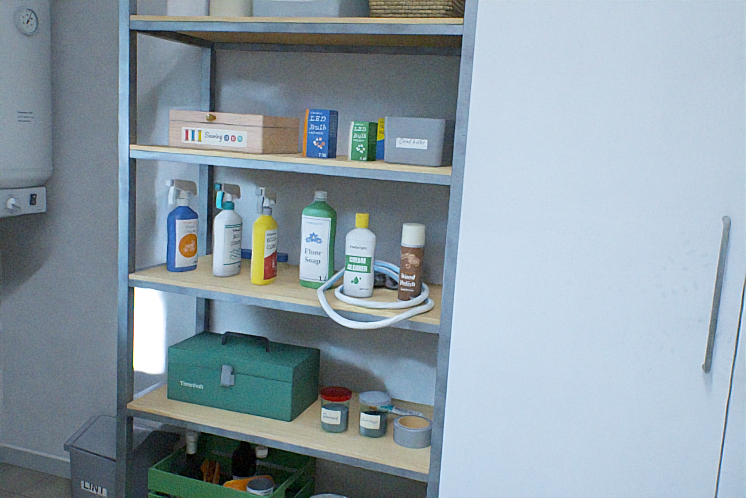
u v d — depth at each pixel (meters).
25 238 2.562
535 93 1.322
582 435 1.371
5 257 2.605
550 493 1.407
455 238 1.612
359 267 1.808
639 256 1.296
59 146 2.461
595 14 1.272
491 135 1.359
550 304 1.361
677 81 1.241
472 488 1.461
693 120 1.240
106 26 2.336
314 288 1.886
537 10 1.304
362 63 2.057
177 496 2.107
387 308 1.715
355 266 1.810
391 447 1.812
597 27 1.273
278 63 2.147
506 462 1.430
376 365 2.160
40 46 2.087
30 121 2.071
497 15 1.328
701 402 1.292
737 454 1.283
